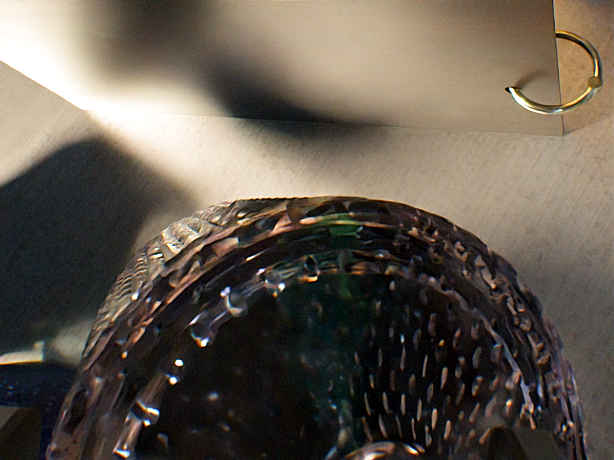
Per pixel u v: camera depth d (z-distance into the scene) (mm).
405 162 318
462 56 245
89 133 393
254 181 340
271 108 338
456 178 306
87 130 394
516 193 293
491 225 290
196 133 367
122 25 276
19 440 76
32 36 307
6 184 395
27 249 367
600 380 249
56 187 381
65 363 325
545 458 78
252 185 339
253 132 355
